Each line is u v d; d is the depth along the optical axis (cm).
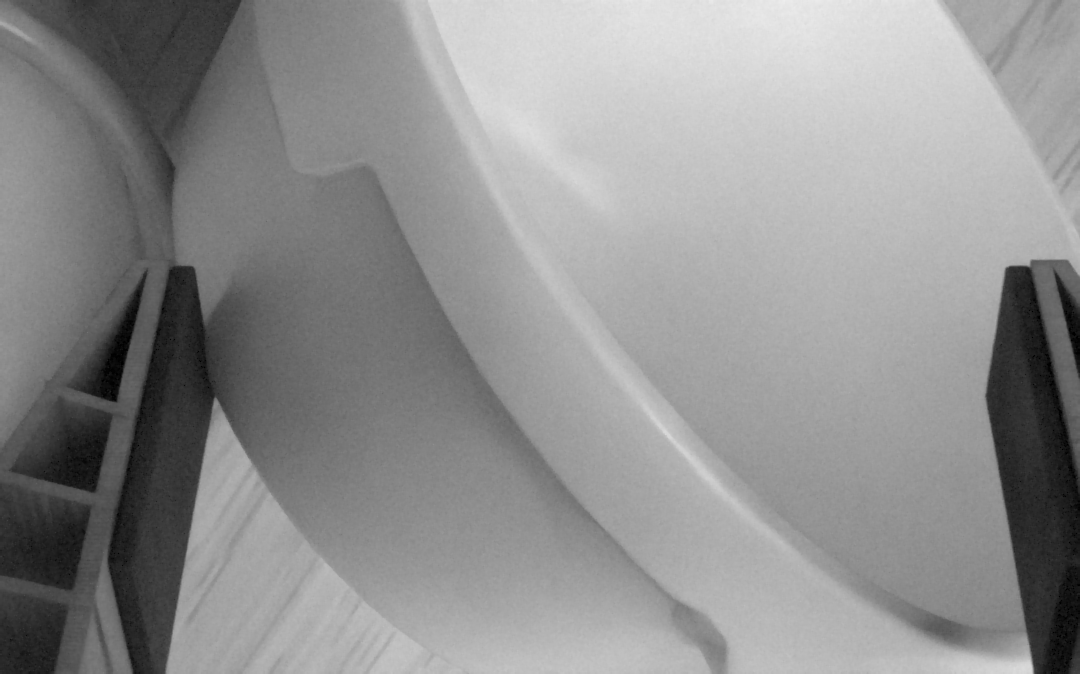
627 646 17.3
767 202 23.4
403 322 15.9
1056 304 17.0
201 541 25.0
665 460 14.9
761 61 23.2
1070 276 17.3
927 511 21.2
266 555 25.3
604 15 22.9
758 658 16.2
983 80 22.9
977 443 21.6
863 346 22.8
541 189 23.4
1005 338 17.5
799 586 15.4
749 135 23.4
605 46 23.0
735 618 15.8
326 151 15.7
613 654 17.5
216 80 18.4
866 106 23.1
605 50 23.1
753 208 23.4
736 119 23.4
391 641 26.2
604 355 14.7
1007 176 22.7
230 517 25.0
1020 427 16.8
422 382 16.1
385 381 16.4
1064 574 15.2
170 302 17.3
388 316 16.0
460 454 16.2
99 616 15.1
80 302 21.5
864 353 22.8
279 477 17.9
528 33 22.8
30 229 21.1
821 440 22.5
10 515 16.0
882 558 20.9
